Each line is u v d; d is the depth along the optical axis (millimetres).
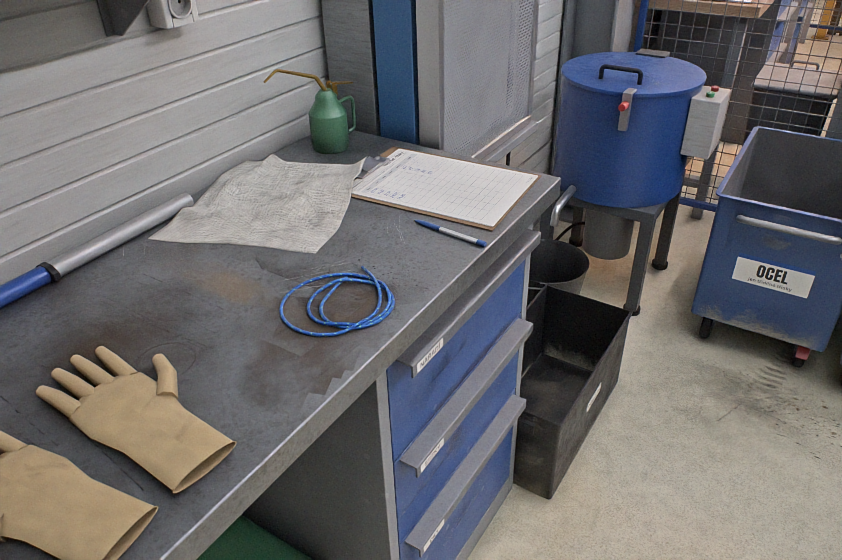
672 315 2314
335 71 1419
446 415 1148
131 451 681
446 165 1275
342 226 1094
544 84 2517
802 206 2314
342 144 1342
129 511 616
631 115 1971
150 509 619
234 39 1215
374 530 1140
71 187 1030
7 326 888
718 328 2249
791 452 1799
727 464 1770
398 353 873
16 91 921
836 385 2009
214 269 994
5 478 646
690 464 1773
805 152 2227
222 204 1155
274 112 1354
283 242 1052
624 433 1869
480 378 1223
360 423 1002
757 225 1789
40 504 622
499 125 1595
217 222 1113
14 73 912
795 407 1937
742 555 1549
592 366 2067
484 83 1468
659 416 1920
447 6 1322
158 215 1099
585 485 1724
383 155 1325
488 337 1257
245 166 1298
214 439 688
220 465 683
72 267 989
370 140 1399
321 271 983
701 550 1562
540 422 1565
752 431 1865
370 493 1087
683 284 2469
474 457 1342
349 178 1224
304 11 1345
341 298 923
